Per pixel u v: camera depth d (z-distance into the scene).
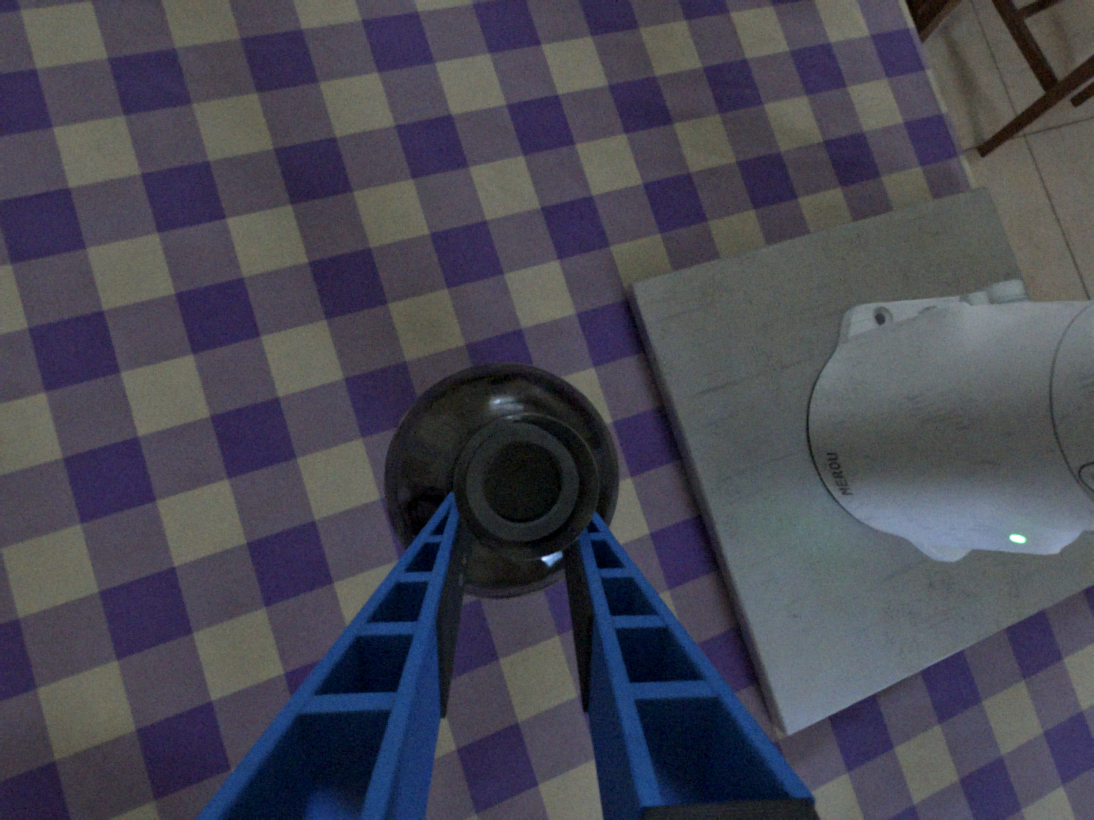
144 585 0.294
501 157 0.361
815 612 0.343
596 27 0.385
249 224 0.327
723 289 0.359
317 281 0.330
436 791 0.307
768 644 0.335
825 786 0.348
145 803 0.283
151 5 0.333
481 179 0.356
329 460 0.319
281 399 0.318
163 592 0.296
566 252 0.361
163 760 0.286
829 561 0.349
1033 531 0.272
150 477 0.301
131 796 0.282
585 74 0.379
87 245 0.310
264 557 0.306
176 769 0.287
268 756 0.059
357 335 0.330
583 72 0.379
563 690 0.326
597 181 0.371
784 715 0.331
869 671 0.344
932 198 0.419
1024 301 0.328
